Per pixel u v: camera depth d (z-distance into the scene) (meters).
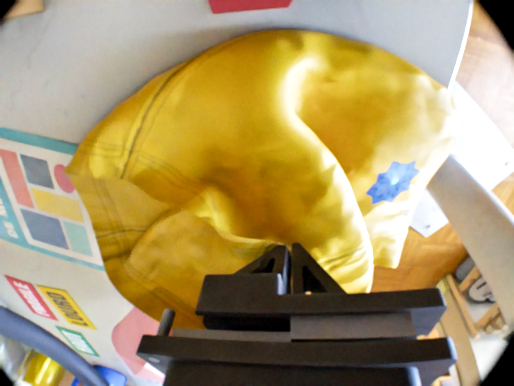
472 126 0.817
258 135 0.125
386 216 0.168
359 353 0.073
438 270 1.260
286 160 0.130
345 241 0.147
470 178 0.755
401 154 0.137
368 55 0.112
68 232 0.230
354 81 0.119
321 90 0.126
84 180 0.185
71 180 0.183
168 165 0.170
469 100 0.770
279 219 0.154
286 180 0.138
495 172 0.898
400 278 1.325
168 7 0.119
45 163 0.185
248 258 0.156
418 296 0.081
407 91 0.116
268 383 0.075
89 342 0.399
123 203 0.197
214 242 0.166
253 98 0.113
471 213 0.672
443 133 0.133
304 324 0.086
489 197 0.671
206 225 0.163
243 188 0.165
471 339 1.009
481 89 0.753
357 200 0.156
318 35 0.113
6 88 0.152
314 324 0.085
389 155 0.136
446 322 1.202
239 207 0.170
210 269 0.183
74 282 0.285
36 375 0.403
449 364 0.067
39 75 0.145
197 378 0.080
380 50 0.112
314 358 0.075
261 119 0.117
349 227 0.143
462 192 0.732
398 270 1.290
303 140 0.119
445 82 0.122
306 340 0.083
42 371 0.411
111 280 0.205
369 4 0.108
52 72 0.144
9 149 0.182
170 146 0.159
